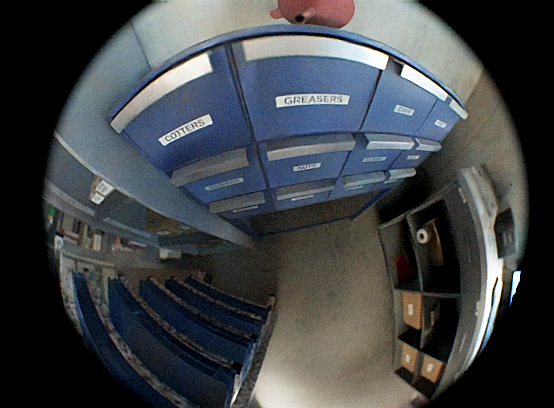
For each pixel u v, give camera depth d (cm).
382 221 112.1
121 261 30.6
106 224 24.3
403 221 98.4
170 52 11.2
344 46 6.9
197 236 59.6
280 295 94.4
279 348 74.5
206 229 45.0
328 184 38.6
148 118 10.5
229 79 11.2
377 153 30.3
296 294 94.2
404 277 79.4
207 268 103.6
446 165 57.6
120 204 17.4
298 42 6.9
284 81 13.0
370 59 7.8
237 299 69.4
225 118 16.4
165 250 79.4
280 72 11.7
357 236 108.9
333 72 11.9
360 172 38.6
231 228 70.3
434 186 76.0
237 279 100.1
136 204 45.8
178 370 11.7
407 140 23.4
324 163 31.9
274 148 22.2
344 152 28.9
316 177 37.3
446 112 13.0
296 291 95.2
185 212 34.5
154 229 47.0
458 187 26.8
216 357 17.7
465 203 23.6
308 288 95.6
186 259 95.3
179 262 94.1
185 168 22.2
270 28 5.9
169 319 33.0
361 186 48.6
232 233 70.1
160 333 15.5
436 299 41.8
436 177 71.7
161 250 76.0
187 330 32.1
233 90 12.8
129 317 16.6
